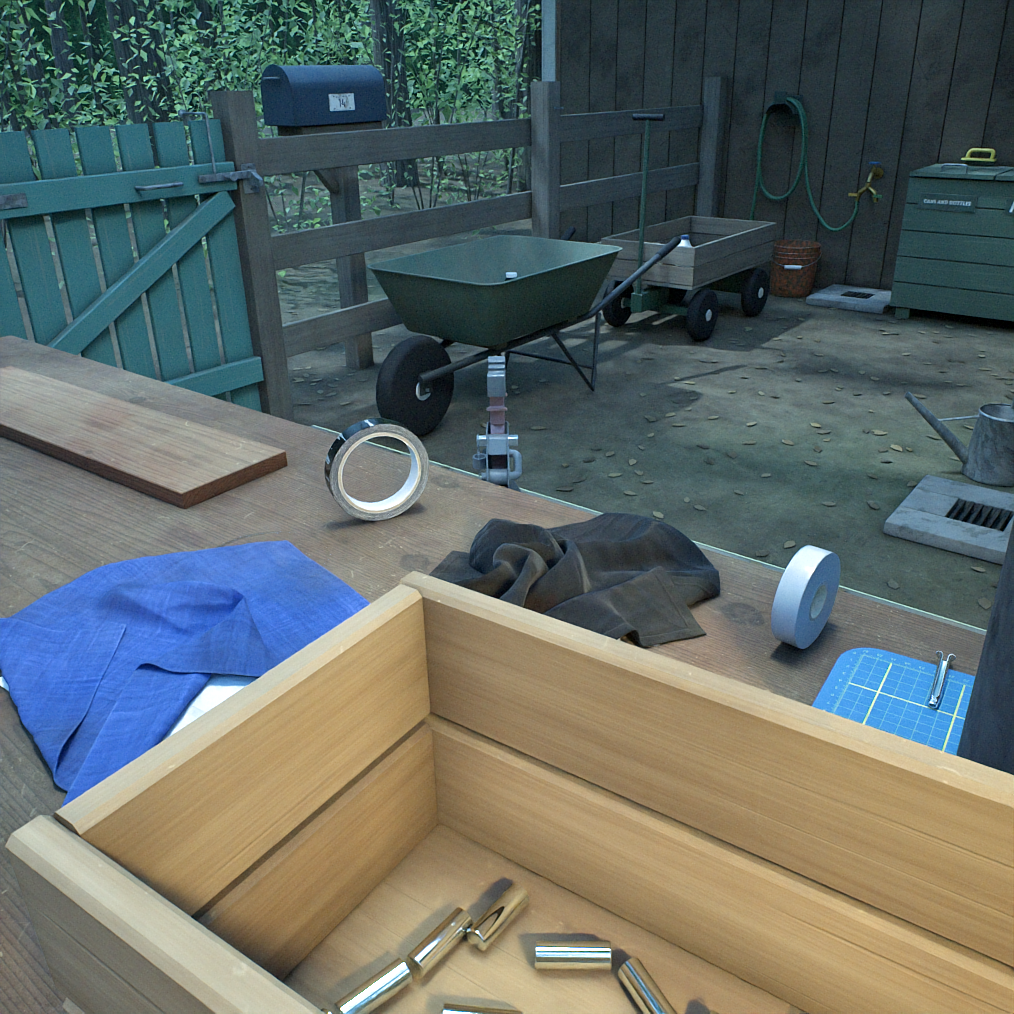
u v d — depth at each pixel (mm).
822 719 335
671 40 5373
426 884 454
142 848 317
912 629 709
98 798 305
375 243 3558
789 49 4983
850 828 336
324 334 3471
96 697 646
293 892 395
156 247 2750
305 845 394
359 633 395
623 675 373
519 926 431
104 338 2715
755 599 754
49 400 1206
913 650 683
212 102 2851
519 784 436
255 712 350
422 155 3637
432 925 432
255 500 951
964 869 315
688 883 396
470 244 3661
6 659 676
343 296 3923
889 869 333
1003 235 4243
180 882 337
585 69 5783
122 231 2675
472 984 403
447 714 448
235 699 353
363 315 3605
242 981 242
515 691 413
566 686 394
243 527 894
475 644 417
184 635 716
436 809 481
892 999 355
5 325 2482
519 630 398
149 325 4827
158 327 2846
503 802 448
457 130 3756
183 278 2871
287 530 886
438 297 3102
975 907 318
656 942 421
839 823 338
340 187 3703
